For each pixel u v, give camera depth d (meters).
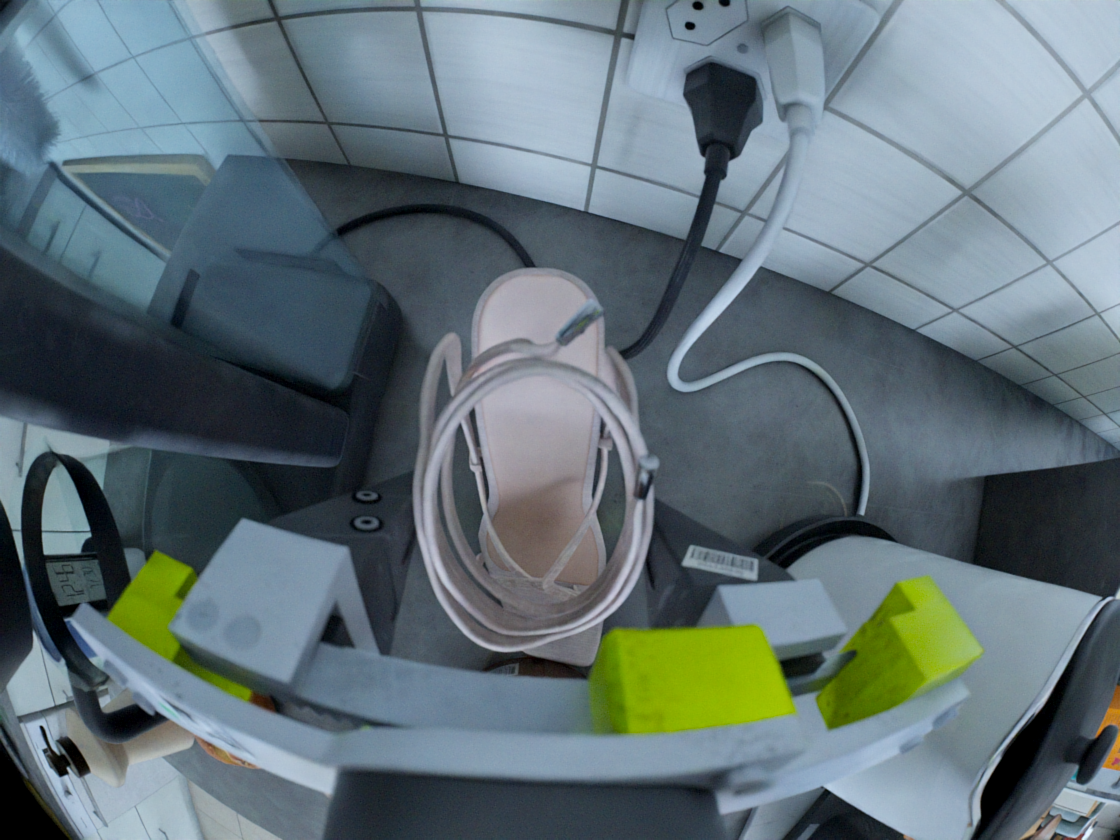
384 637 0.078
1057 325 0.214
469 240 0.289
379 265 0.278
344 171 0.294
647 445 0.269
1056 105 0.086
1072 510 0.179
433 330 0.272
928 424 0.297
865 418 0.291
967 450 0.297
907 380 0.304
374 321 0.219
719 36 0.137
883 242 0.233
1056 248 0.156
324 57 0.182
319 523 0.078
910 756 0.080
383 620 0.078
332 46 0.174
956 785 0.053
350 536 0.077
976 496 0.288
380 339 0.232
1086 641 0.051
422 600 0.231
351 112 0.232
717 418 0.278
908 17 0.098
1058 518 0.192
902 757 0.083
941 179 0.166
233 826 0.587
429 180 0.298
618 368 0.096
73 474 0.075
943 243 0.209
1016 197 0.146
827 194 0.215
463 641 0.228
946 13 0.086
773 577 0.084
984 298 0.235
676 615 0.084
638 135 0.218
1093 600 0.064
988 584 0.116
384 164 0.289
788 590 0.069
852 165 0.187
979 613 0.103
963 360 0.319
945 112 0.130
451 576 0.105
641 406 0.275
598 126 0.218
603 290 0.291
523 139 0.241
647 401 0.276
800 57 0.111
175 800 0.444
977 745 0.056
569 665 0.230
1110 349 0.192
